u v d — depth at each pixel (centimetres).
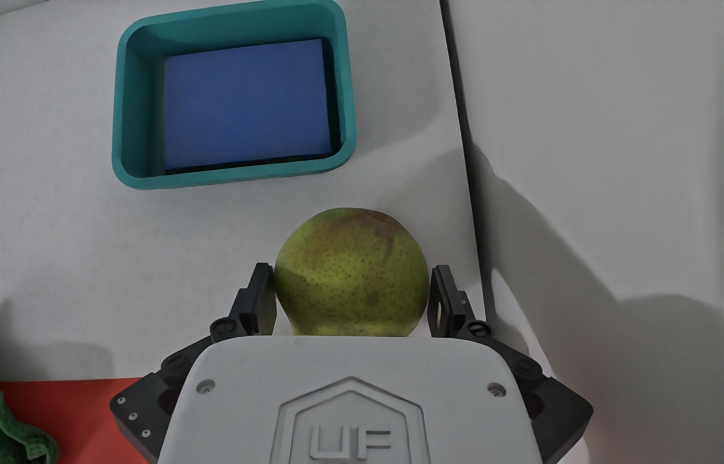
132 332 24.7
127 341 24.6
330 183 26.0
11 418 22.0
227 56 25.5
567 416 13.4
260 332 17.4
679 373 10.4
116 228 25.6
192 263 25.3
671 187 10.3
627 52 11.3
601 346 14.2
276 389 11.5
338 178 26.1
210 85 25.3
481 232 26.9
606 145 13.0
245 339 13.3
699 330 9.6
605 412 14.1
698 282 9.6
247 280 25.2
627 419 12.8
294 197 25.9
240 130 24.8
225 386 11.7
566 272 16.4
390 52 27.3
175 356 15.0
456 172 26.2
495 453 9.9
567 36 14.4
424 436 10.4
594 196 14.0
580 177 14.8
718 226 8.8
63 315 24.8
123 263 25.3
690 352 9.9
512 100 20.0
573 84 14.5
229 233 25.6
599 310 14.2
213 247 25.4
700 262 9.5
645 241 11.5
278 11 24.3
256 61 25.5
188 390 11.6
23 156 26.2
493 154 23.4
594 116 13.4
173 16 23.9
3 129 26.5
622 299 12.9
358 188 26.0
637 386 12.2
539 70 16.9
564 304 16.8
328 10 24.1
